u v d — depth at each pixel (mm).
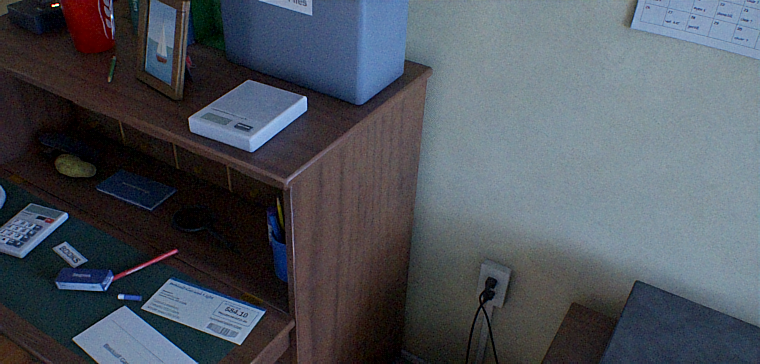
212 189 1552
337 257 1297
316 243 1196
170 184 1562
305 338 1298
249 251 1380
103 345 1164
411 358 1931
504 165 1428
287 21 1195
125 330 1192
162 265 1337
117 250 1369
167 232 1421
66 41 1388
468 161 1474
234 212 1484
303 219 1123
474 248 1596
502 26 1271
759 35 1039
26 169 1592
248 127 1069
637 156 1257
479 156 1451
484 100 1373
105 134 1709
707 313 1234
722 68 1099
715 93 1125
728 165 1174
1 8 2197
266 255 1371
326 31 1159
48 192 1523
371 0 1107
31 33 1417
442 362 1880
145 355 1149
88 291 1273
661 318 1220
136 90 1224
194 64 1316
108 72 1279
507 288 1592
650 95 1186
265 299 1270
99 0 1285
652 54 1149
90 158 1593
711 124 1154
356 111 1192
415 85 1305
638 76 1181
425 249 1688
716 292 1311
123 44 1384
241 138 1058
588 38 1194
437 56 1381
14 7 1431
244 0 1226
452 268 1670
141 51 1225
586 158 1316
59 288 1272
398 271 1640
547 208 1425
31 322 1205
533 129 1346
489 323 1535
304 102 1166
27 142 1646
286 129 1132
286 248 1139
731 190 1193
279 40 1229
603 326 1408
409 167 1462
